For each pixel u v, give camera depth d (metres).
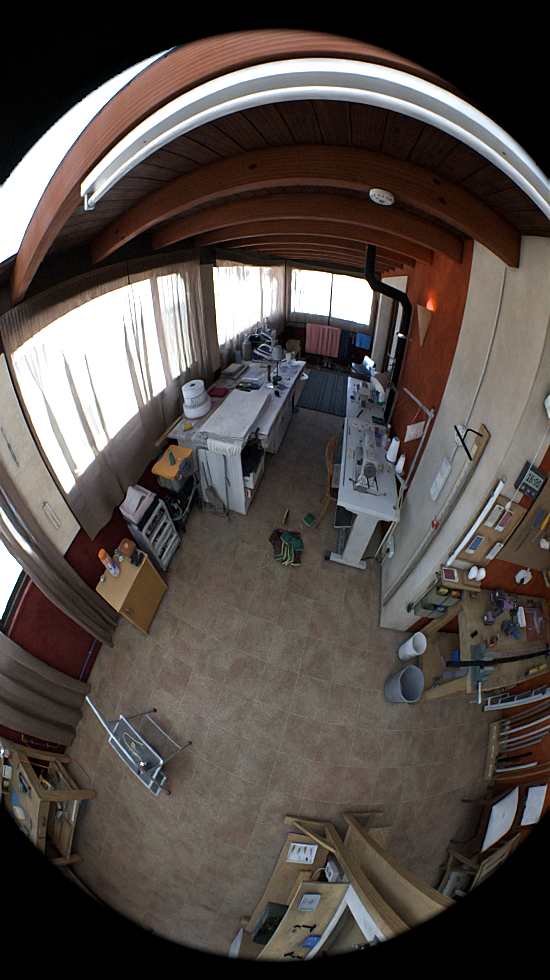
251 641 1.801
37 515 0.870
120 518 1.822
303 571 2.225
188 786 0.959
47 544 0.936
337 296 4.716
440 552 1.093
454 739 0.991
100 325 1.065
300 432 3.688
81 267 0.716
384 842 0.463
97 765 0.791
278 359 2.619
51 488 0.985
